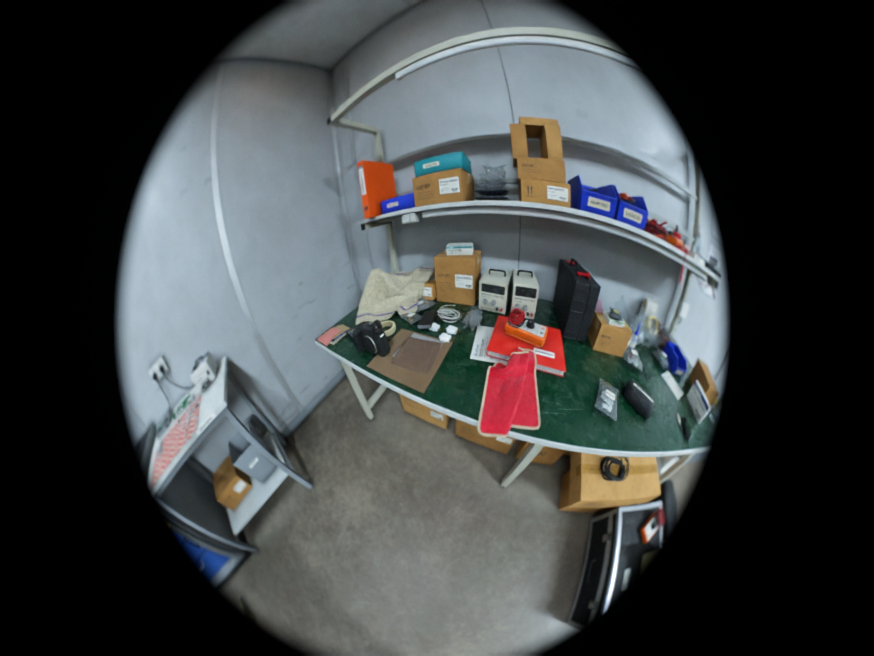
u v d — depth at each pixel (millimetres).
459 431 1104
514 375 520
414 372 613
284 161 789
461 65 446
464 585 351
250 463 546
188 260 355
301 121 743
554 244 760
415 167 700
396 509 765
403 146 913
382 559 504
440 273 955
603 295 673
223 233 558
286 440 1115
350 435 1211
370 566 460
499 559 430
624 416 258
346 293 1672
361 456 1068
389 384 590
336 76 688
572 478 431
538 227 773
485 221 927
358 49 481
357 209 1364
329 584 308
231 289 696
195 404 319
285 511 622
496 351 602
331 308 1536
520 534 509
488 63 379
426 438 1160
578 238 658
